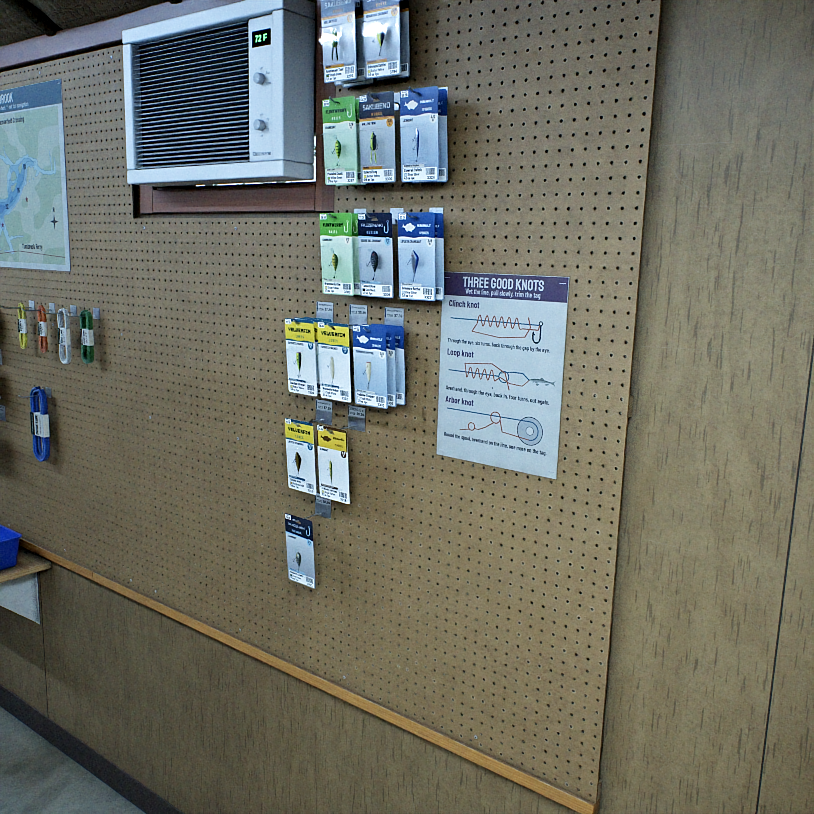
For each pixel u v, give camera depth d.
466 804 1.811
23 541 2.886
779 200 1.257
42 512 2.789
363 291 1.689
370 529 1.848
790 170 1.242
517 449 1.577
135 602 2.545
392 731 1.924
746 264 1.299
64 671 2.893
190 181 1.982
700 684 1.438
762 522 1.336
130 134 2.084
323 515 1.935
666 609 1.459
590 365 1.461
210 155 1.960
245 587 2.156
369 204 1.727
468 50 1.531
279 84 1.739
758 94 1.256
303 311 1.889
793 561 1.314
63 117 2.396
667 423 1.413
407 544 1.785
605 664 1.522
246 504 2.108
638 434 1.449
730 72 1.277
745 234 1.294
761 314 1.295
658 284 1.391
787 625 1.333
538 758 1.644
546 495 1.553
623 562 1.499
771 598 1.343
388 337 1.675
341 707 2.022
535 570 1.590
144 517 2.408
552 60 1.432
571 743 1.591
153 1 2.058
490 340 1.582
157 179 2.039
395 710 1.874
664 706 1.486
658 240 1.381
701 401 1.372
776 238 1.267
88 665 2.781
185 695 2.441
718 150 1.303
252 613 2.152
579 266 1.450
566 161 1.439
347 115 1.640
